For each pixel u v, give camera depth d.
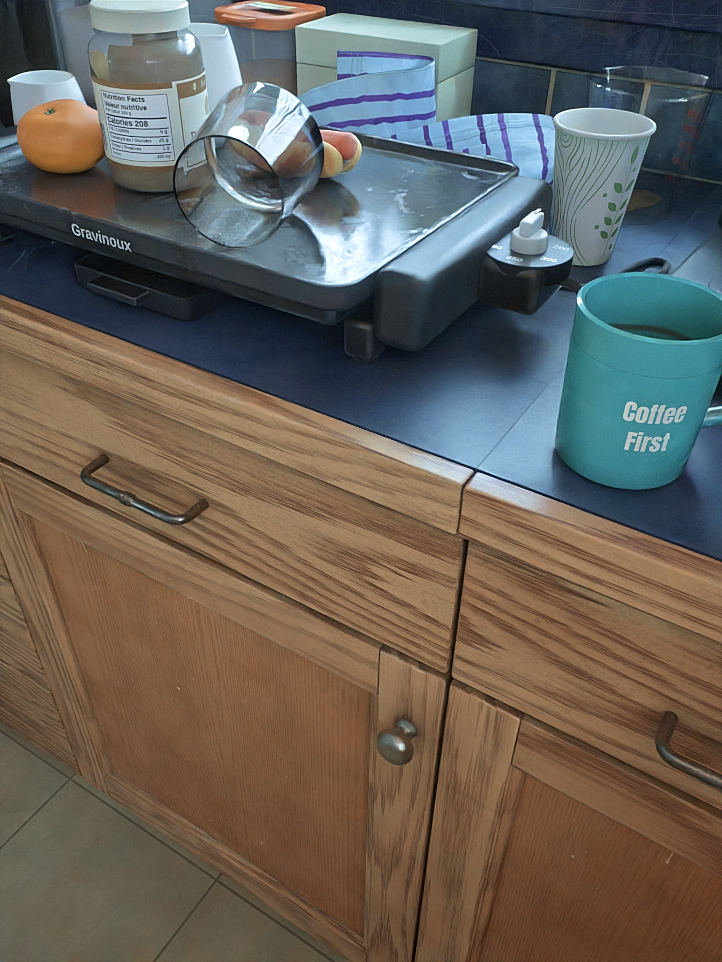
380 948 0.935
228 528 0.643
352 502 0.546
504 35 0.898
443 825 0.710
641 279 0.461
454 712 0.612
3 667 1.123
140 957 1.116
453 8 0.912
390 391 0.541
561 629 0.505
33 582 0.909
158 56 0.582
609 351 0.415
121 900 1.174
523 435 0.504
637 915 0.642
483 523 0.471
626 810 0.565
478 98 0.956
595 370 0.428
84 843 1.239
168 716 0.932
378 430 0.506
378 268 0.525
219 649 0.780
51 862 1.216
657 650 0.472
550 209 0.657
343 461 0.507
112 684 0.971
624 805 0.563
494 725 0.594
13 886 1.188
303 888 0.990
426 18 0.934
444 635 0.569
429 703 0.623
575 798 0.589
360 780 0.768
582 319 0.426
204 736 0.908
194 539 0.679
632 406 0.425
